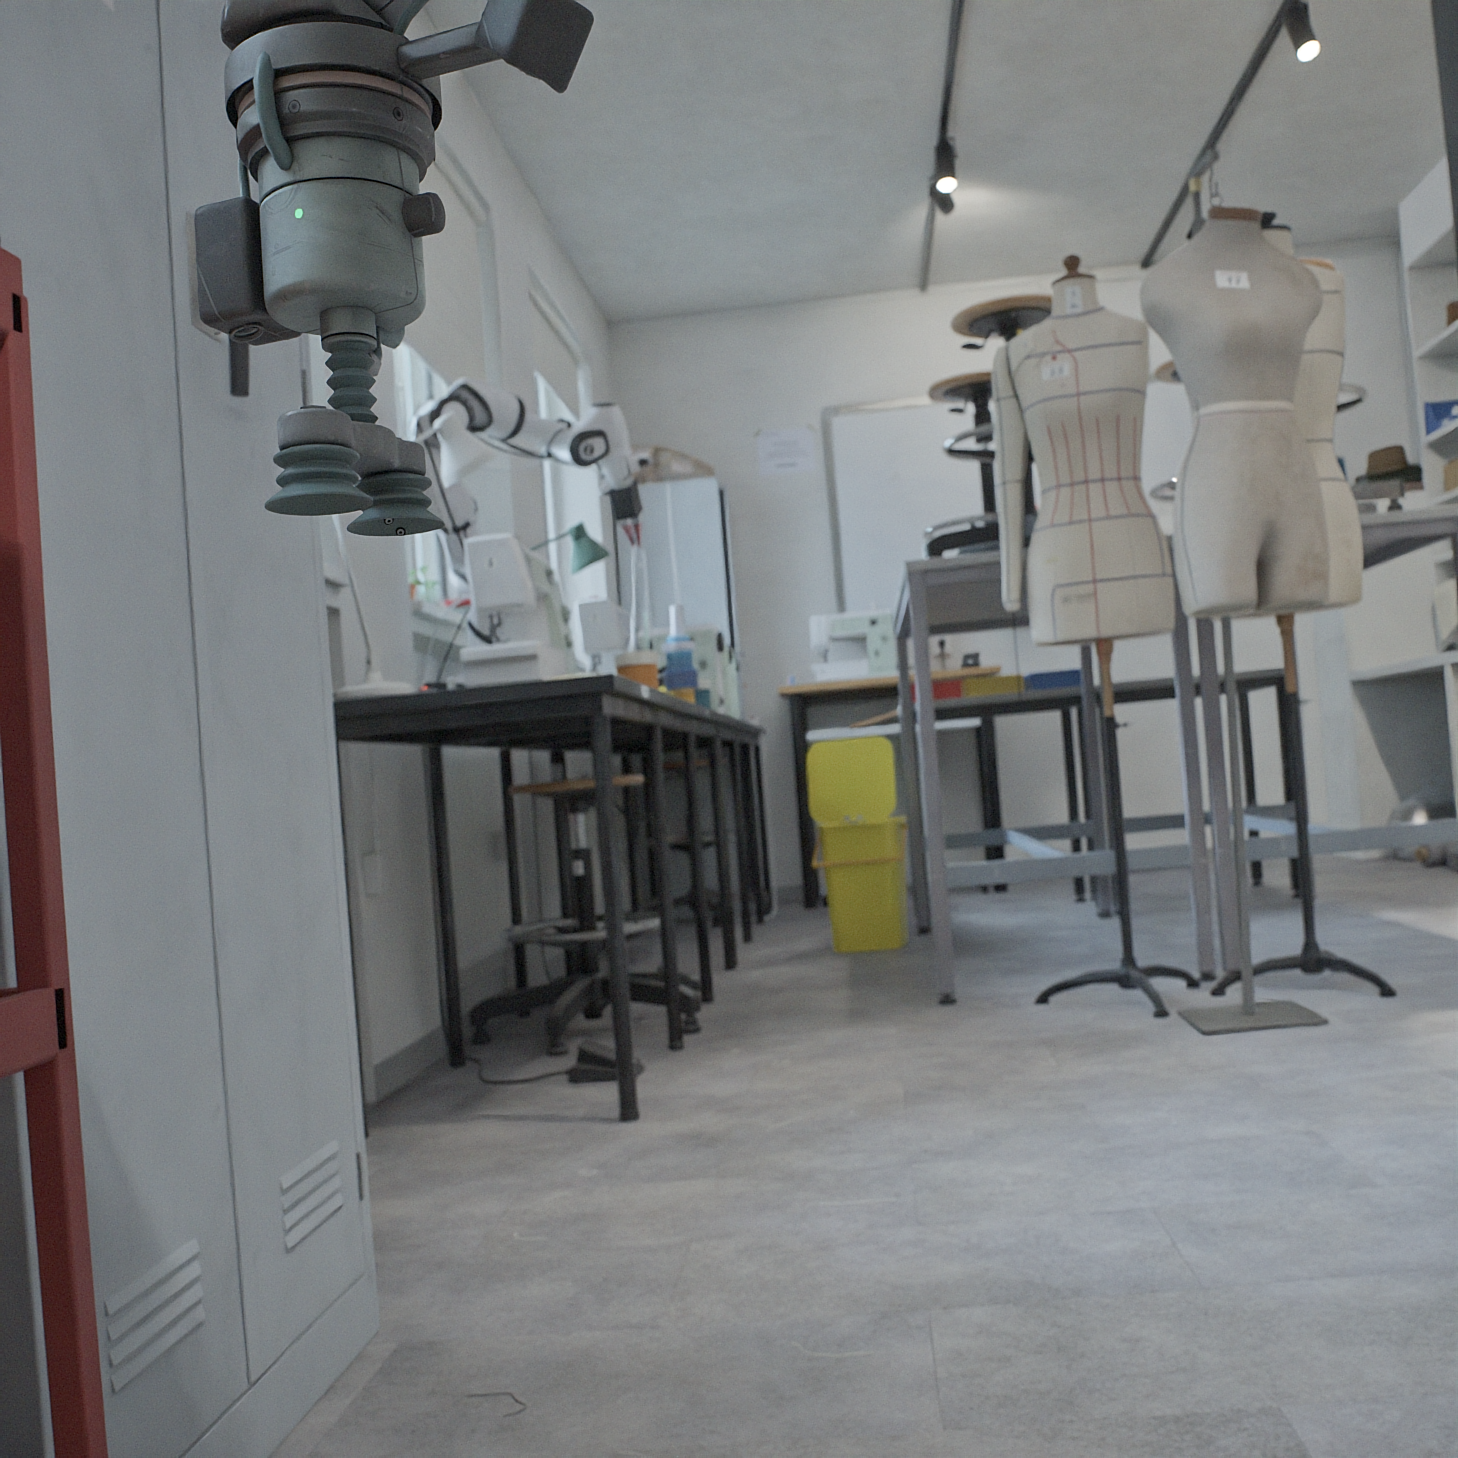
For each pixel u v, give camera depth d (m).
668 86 4.739
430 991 3.533
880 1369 1.480
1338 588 3.278
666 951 3.387
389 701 2.714
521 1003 3.719
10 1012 0.838
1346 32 4.746
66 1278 0.880
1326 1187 1.915
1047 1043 3.059
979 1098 2.627
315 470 0.442
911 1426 1.343
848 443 7.013
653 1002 3.645
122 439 1.264
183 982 1.303
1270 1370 1.381
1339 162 5.868
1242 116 5.351
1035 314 4.032
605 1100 2.910
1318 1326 1.471
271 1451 1.400
